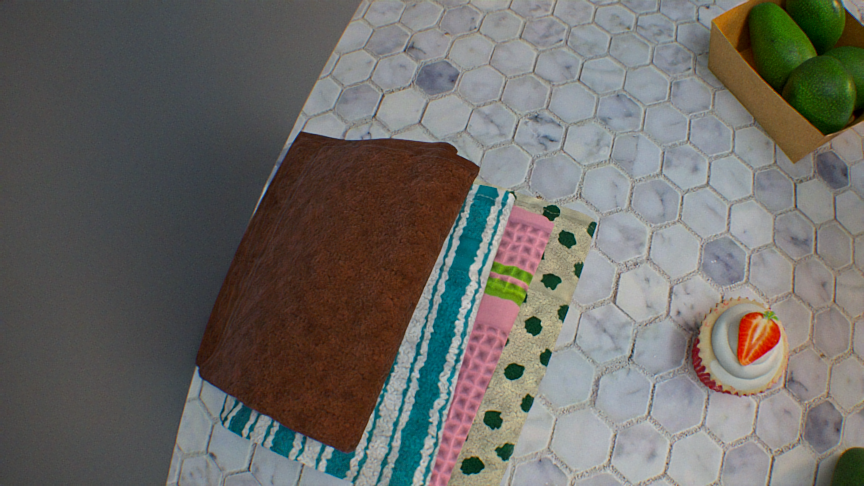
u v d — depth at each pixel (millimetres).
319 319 342
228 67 347
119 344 287
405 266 348
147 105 273
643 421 366
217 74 336
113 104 242
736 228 419
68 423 236
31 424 206
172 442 357
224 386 336
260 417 338
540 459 359
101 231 257
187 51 295
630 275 407
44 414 215
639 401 372
